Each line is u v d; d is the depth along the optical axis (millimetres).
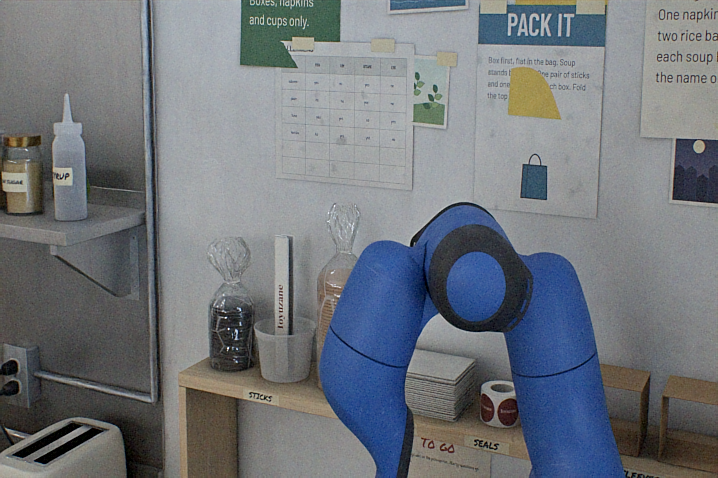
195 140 1830
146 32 1820
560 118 1510
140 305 1940
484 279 1048
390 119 1640
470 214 1124
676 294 1471
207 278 1863
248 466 1884
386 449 1165
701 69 1407
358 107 1664
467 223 1096
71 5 1910
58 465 1757
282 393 1617
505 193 1567
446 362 1573
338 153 1694
